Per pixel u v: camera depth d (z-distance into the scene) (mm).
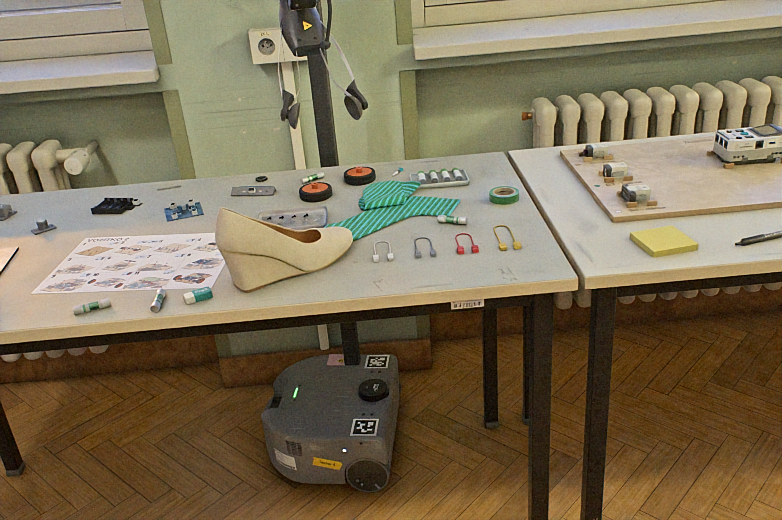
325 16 1765
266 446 1955
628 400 2016
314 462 1755
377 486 1771
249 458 1919
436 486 1785
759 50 2006
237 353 2161
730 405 1970
